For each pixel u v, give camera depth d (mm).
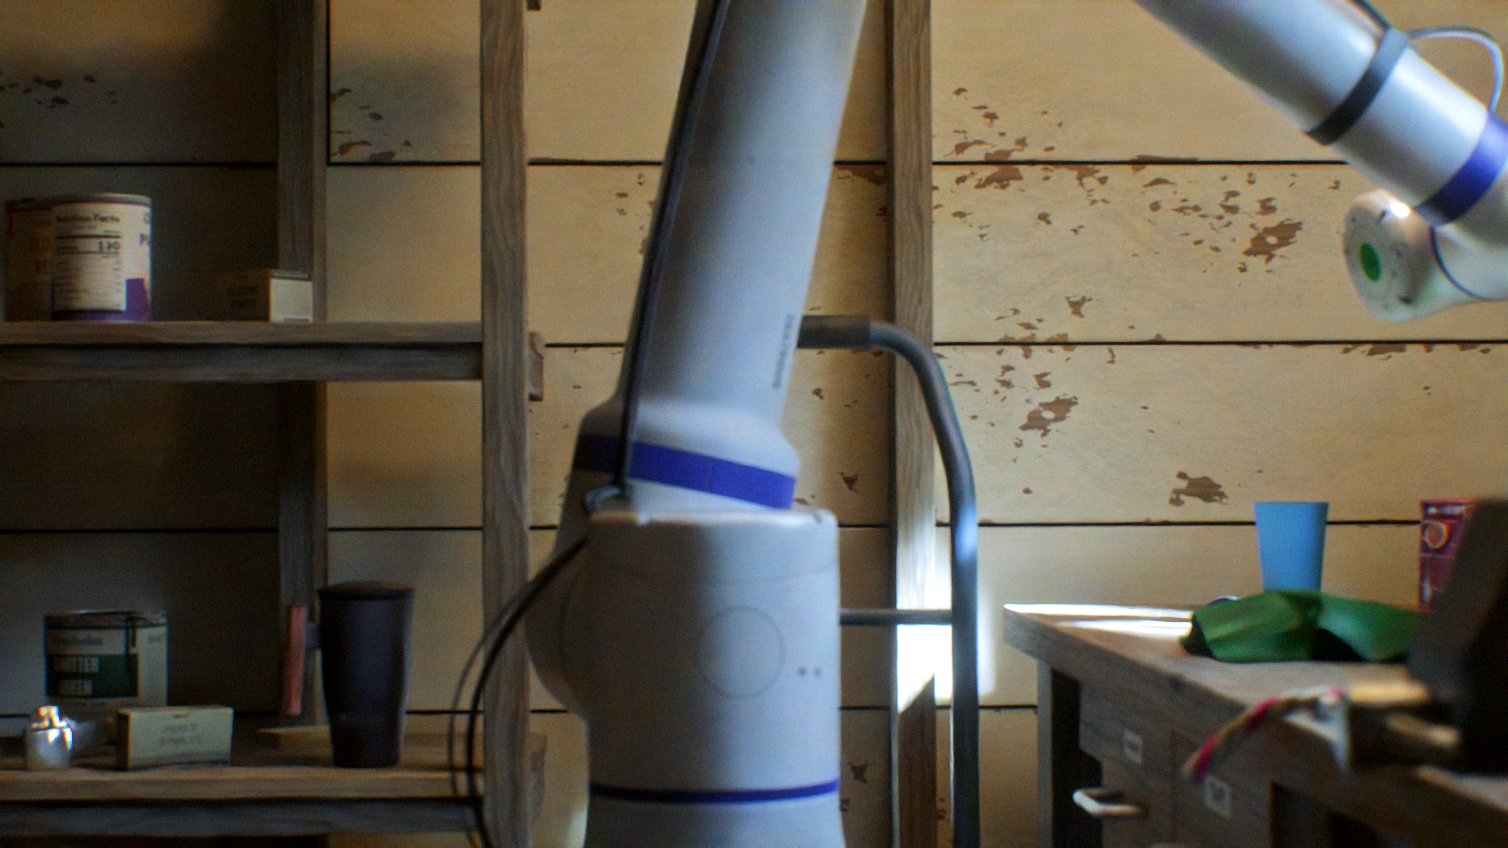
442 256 2738
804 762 1659
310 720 2635
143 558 2720
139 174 2728
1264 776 1591
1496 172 1857
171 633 2720
